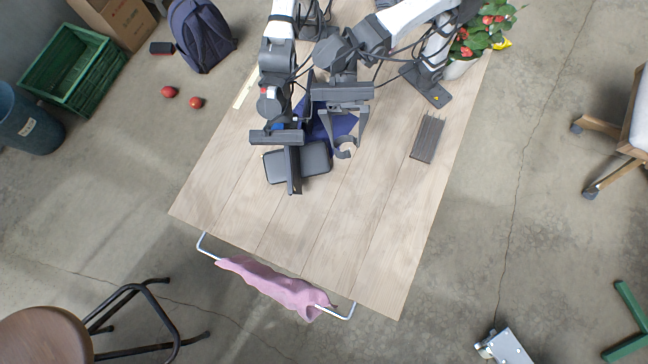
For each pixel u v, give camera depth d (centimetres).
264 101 68.7
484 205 176.3
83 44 205.4
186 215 98.9
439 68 96.6
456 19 74.9
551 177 180.6
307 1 89.2
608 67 201.4
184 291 164.5
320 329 158.9
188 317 160.8
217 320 160.4
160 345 127.1
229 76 201.2
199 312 161.5
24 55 180.2
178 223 174.7
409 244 95.9
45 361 89.0
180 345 134.6
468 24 85.5
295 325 159.5
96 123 192.5
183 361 155.1
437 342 156.7
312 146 100.1
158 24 213.4
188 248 170.8
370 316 160.4
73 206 177.8
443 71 107.6
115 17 183.6
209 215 98.9
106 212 176.7
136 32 200.8
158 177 182.3
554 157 184.0
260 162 103.8
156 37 210.4
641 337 152.7
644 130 133.5
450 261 167.8
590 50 205.1
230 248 170.6
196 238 172.3
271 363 154.6
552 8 215.0
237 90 198.2
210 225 98.0
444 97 108.9
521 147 186.0
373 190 100.8
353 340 157.3
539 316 159.7
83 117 193.8
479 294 163.0
